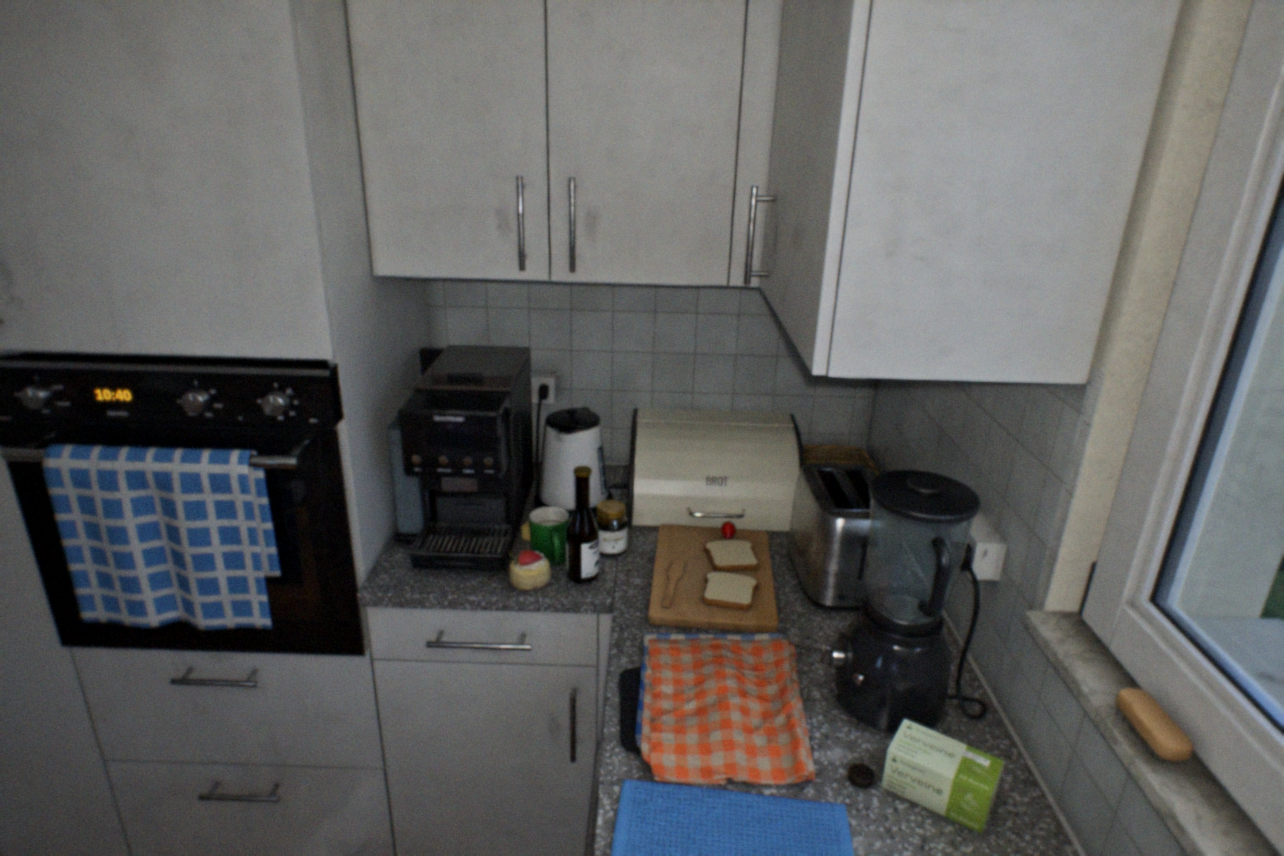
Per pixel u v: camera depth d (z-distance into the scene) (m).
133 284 1.311
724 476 1.738
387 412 1.646
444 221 1.489
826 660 1.224
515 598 1.493
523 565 1.504
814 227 1.039
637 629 1.412
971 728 1.205
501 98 1.408
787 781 1.091
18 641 1.587
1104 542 1.039
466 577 1.552
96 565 1.407
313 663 1.594
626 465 2.051
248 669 1.603
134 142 1.227
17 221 1.275
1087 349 1.007
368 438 1.537
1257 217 0.810
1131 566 0.981
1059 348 1.007
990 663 1.282
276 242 1.281
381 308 1.590
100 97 1.204
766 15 1.351
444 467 1.487
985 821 1.020
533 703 1.623
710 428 1.820
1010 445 1.234
